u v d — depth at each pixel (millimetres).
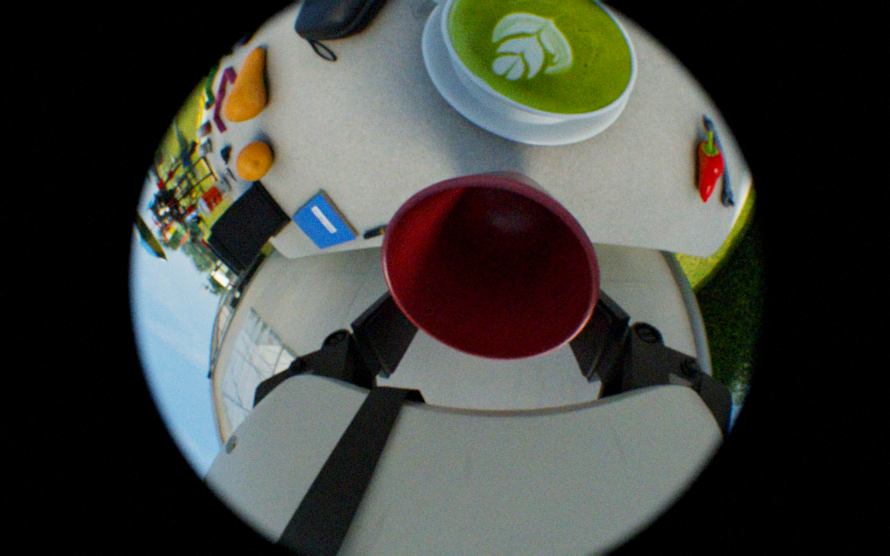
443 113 108
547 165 126
